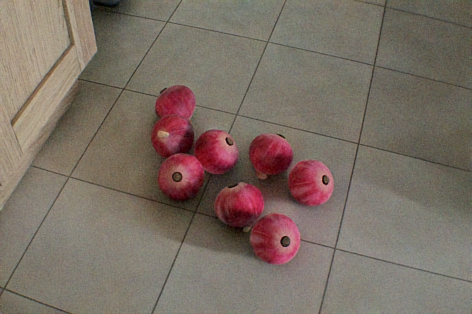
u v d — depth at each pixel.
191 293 0.719
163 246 0.763
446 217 0.800
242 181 0.837
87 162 0.855
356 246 0.768
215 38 1.053
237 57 1.018
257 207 0.749
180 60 1.011
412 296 0.718
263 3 1.131
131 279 0.730
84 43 0.821
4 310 0.692
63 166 0.849
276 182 0.837
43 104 0.750
